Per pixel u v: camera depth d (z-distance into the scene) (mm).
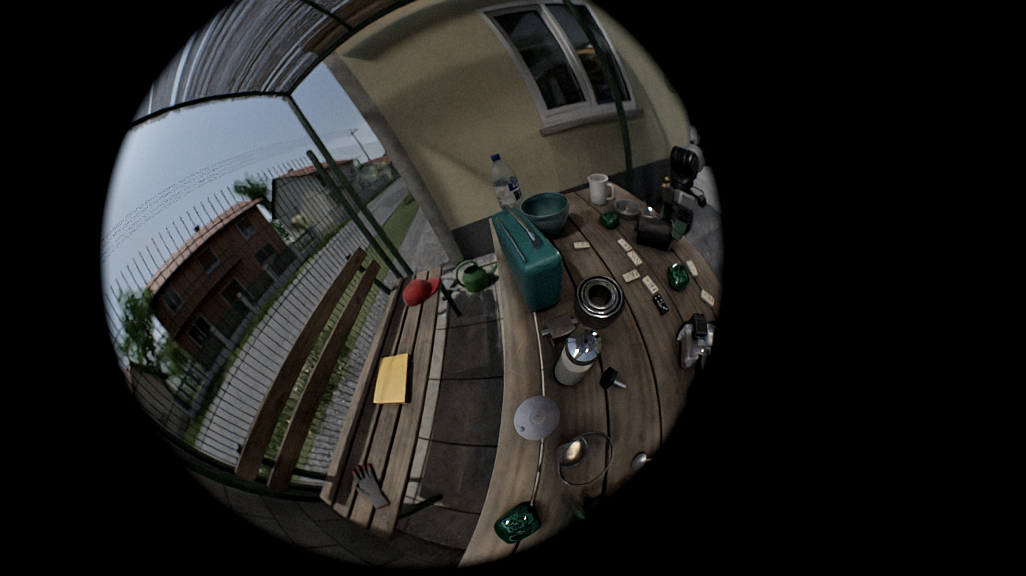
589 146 790
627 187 701
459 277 1674
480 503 248
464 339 1135
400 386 622
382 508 194
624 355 134
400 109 1050
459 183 1336
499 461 142
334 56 761
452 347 1135
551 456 103
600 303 235
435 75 834
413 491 407
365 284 1125
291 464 281
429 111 1026
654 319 114
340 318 877
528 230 276
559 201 437
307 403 518
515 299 390
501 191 523
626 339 148
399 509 189
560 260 239
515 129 953
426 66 795
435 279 1084
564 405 159
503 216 417
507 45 536
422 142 1191
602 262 287
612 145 673
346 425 563
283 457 284
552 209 478
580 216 430
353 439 499
